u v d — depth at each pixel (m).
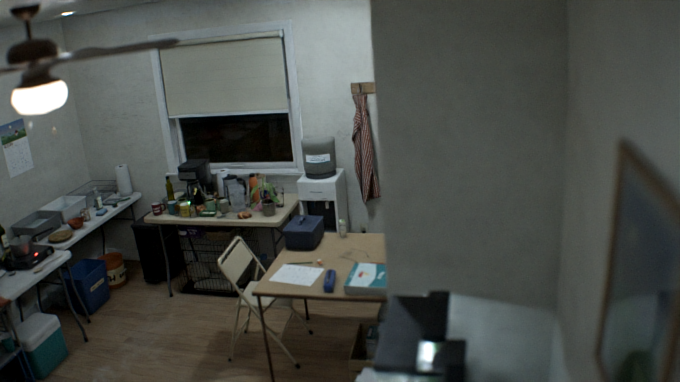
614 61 1.324
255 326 4.088
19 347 3.306
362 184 4.446
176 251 4.594
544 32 1.983
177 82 4.585
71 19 4.623
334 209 4.392
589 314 1.630
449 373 1.887
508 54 2.041
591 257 1.635
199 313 4.309
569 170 2.050
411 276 2.444
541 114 2.088
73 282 4.123
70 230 4.134
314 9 4.145
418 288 2.456
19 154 4.197
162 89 4.650
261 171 4.701
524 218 2.241
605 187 1.462
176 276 4.947
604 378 1.297
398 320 2.199
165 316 4.287
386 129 2.247
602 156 1.496
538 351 2.433
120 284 4.802
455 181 2.255
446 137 2.203
